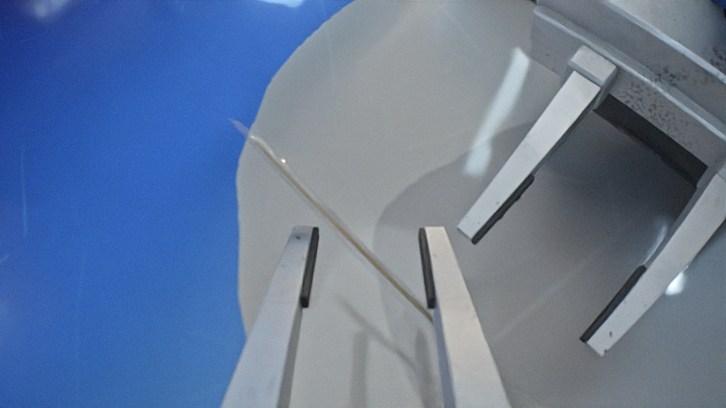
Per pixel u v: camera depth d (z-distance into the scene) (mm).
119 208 258
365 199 245
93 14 378
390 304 214
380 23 320
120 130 292
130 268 236
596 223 224
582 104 146
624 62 143
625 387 181
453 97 277
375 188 248
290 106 286
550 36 164
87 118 303
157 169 271
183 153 275
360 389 195
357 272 224
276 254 233
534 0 322
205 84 306
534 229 226
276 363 94
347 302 216
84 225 254
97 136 292
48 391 202
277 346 99
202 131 283
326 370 200
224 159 269
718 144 129
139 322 220
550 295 208
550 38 165
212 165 268
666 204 225
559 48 165
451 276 121
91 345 214
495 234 227
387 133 267
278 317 107
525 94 273
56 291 233
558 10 155
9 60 362
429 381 193
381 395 192
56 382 204
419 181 248
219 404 195
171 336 214
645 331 192
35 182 277
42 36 374
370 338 206
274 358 95
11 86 340
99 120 300
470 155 254
